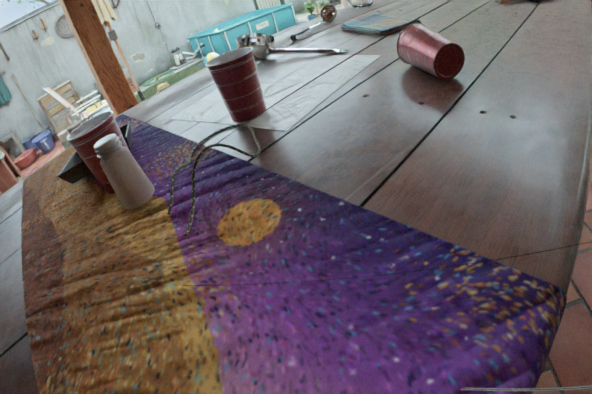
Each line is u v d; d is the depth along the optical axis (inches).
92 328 11.27
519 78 18.57
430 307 8.80
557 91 16.15
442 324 8.26
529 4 36.05
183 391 8.50
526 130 14.04
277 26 227.81
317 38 40.19
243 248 12.97
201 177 18.45
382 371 7.73
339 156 16.50
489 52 23.41
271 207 14.61
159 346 10.04
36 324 12.02
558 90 16.21
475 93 18.27
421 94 19.85
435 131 16.04
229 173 17.94
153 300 11.84
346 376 7.90
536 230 9.59
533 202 10.55
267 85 28.53
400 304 9.19
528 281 8.28
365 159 15.70
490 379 6.59
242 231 13.82
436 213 11.68
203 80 37.65
